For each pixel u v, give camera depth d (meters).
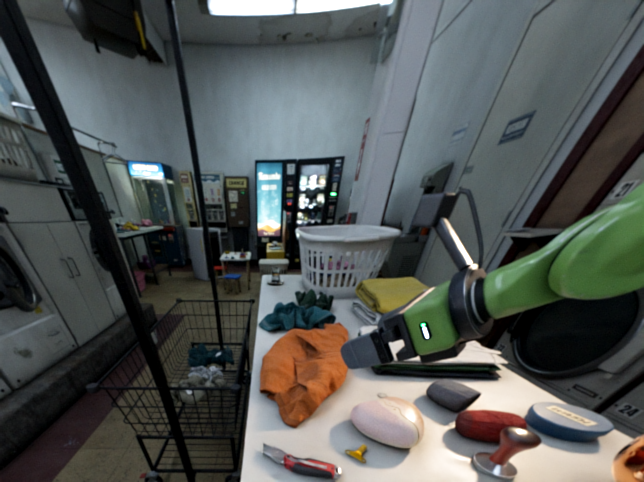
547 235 1.966
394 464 0.506
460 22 3.305
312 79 5.408
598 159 1.866
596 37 2.029
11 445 1.652
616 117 1.836
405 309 0.281
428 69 3.773
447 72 3.385
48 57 5.470
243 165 6.030
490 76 2.768
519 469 0.500
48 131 0.542
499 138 2.541
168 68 5.396
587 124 1.968
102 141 4.436
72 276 2.307
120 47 2.311
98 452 1.693
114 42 2.260
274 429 0.587
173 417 1.041
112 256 0.664
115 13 2.134
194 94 5.529
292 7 4.241
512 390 0.699
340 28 4.954
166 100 5.588
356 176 2.010
